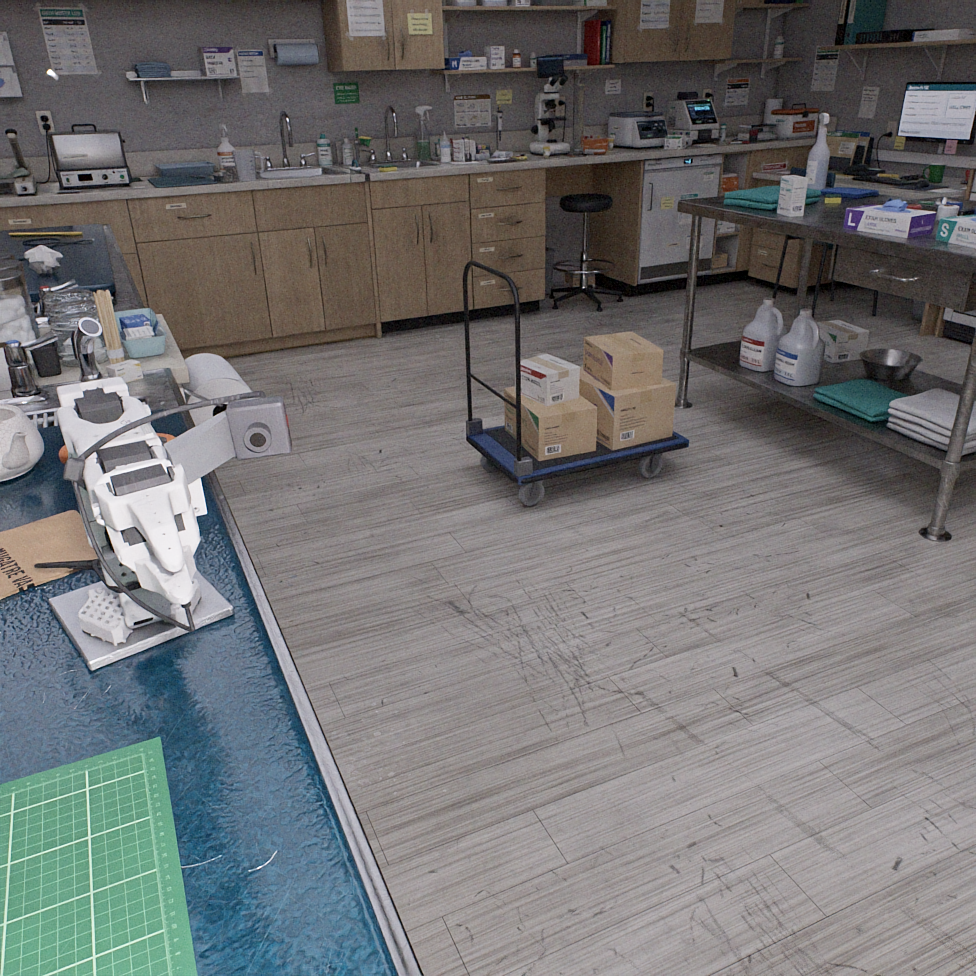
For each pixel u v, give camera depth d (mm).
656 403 3147
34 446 1164
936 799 1846
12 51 4368
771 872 1690
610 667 2268
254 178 4512
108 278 2294
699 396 4078
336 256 4816
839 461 3383
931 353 4558
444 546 2863
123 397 690
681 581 2633
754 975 1504
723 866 1704
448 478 3336
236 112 4885
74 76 4512
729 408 3927
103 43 4508
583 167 5869
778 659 2282
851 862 1708
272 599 2602
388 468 3434
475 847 1759
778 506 3057
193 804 639
